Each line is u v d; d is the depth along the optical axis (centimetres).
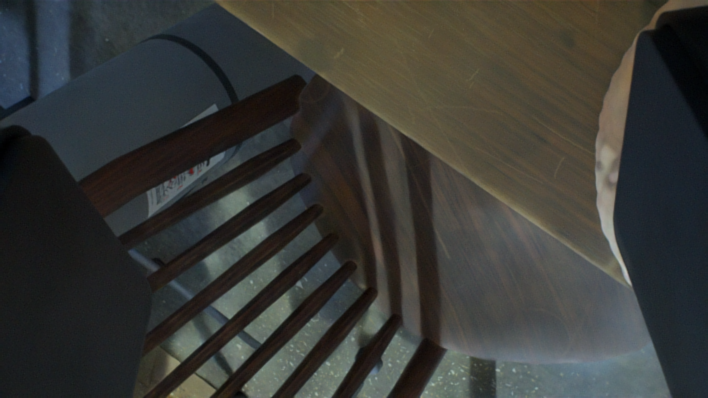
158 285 65.0
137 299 8.2
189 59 88.9
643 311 7.1
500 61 21.7
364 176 73.2
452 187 68.1
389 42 23.4
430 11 21.9
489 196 66.1
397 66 23.7
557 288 68.3
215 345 69.9
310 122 71.6
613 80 14.0
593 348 69.1
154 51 88.4
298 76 71.6
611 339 67.4
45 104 77.9
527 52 21.0
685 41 5.4
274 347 73.5
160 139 61.3
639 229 6.9
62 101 78.2
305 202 79.1
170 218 63.8
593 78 20.5
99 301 7.3
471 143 24.0
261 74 96.5
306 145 73.8
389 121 25.3
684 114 5.2
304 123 71.9
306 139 73.3
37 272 6.3
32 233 6.3
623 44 19.5
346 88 25.4
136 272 8.3
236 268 71.3
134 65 85.4
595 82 20.5
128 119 79.6
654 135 6.0
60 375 6.4
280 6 24.9
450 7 21.5
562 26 20.1
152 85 83.8
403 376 78.6
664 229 6.1
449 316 78.4
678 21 5.6
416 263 76.7
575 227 23.8
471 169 24.6
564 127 21.8
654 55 5.7
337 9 23.7
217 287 69.9
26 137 6.5
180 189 88.0
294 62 102.6
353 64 24.6
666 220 6.0
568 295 68.1
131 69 84.6
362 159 71.9
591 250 24.0
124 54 88.8
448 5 21.5
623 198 7.3
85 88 80.6
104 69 84.8
